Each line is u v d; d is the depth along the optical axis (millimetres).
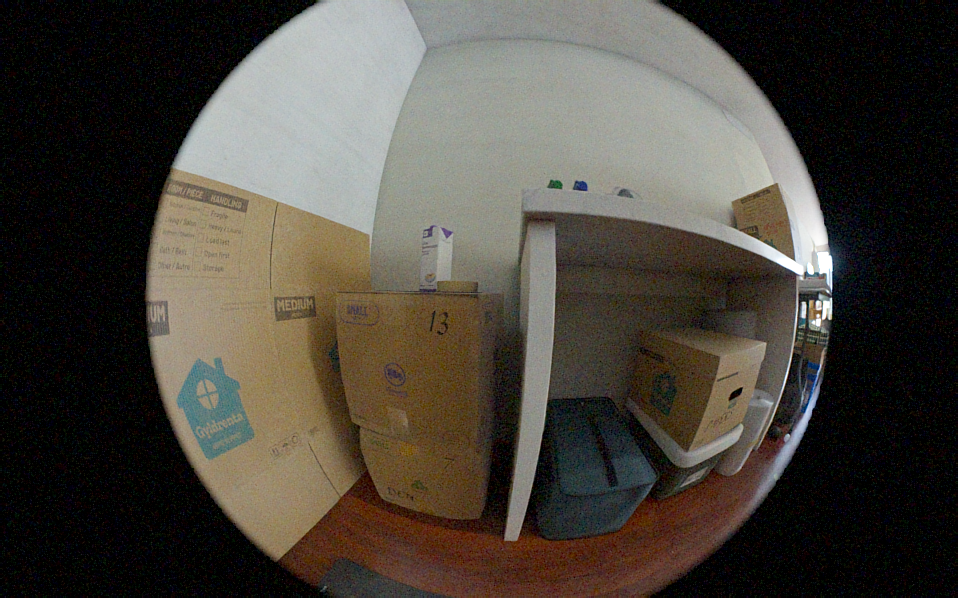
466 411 346
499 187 804
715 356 281
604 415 560
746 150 517
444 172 829
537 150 780
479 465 364
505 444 781
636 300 747
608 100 718
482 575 176
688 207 692
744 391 250
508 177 798
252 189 260
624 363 756
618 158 735
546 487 400
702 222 219
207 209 122
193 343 100
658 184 713
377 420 382
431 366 353
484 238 815
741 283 522
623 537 218
